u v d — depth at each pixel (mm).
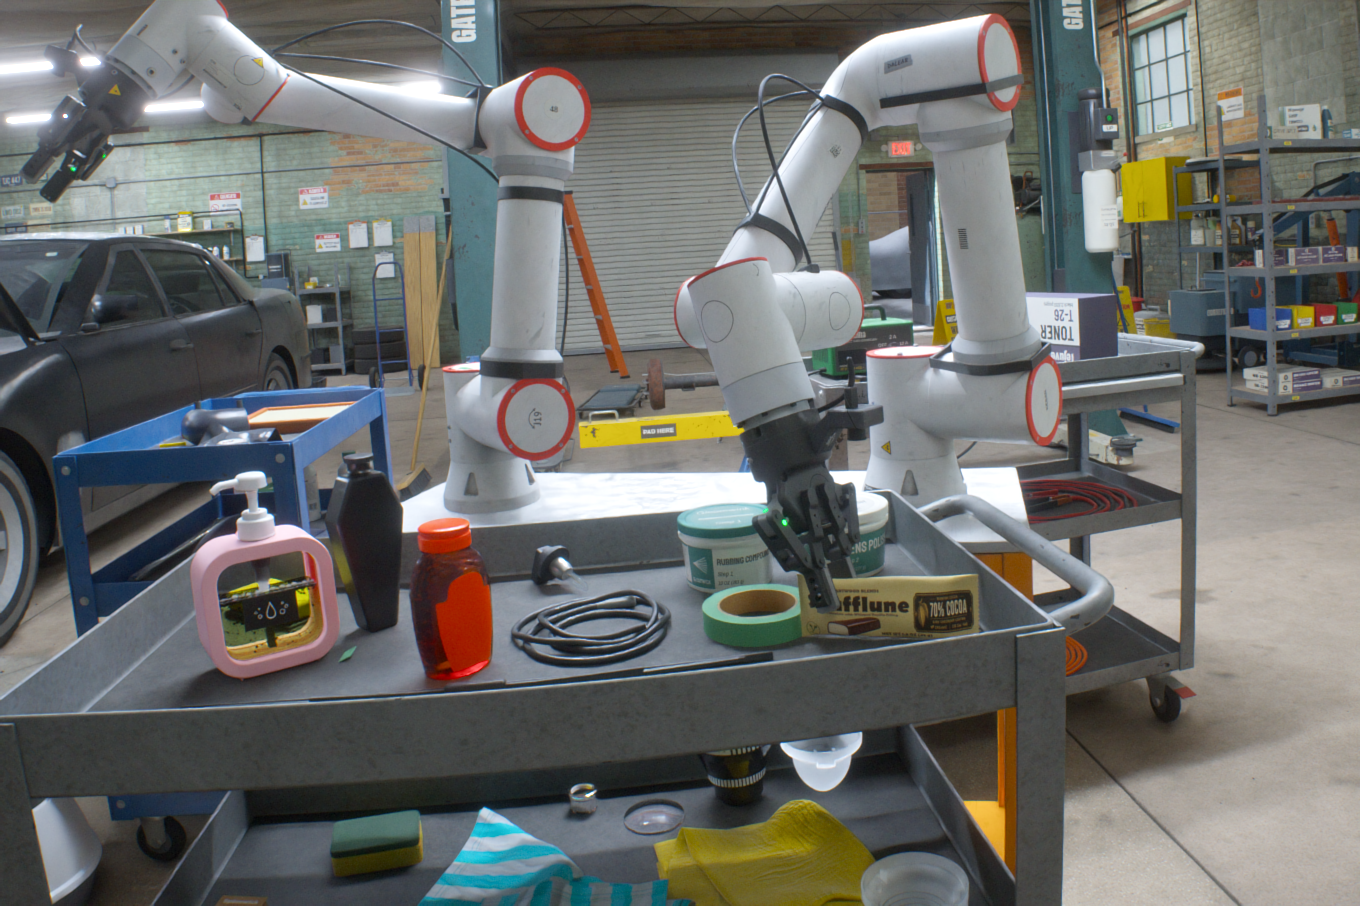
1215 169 8802
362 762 632
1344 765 1843
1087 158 4982
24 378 3078
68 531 1619
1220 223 8293
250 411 2360
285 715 623
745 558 990
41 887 593
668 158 11823
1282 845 1613
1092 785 1903
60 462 1612
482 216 4657
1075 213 5147
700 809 1056
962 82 1109
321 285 10849
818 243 12165
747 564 991
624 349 11828
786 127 12038
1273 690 2216
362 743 632
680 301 1035
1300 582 2894
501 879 920
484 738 645
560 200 1357
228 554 786
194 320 4661
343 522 887
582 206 11681
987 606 847
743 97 11937
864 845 941
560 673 806
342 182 11266
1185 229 9410
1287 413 5532
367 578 904
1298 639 2484
